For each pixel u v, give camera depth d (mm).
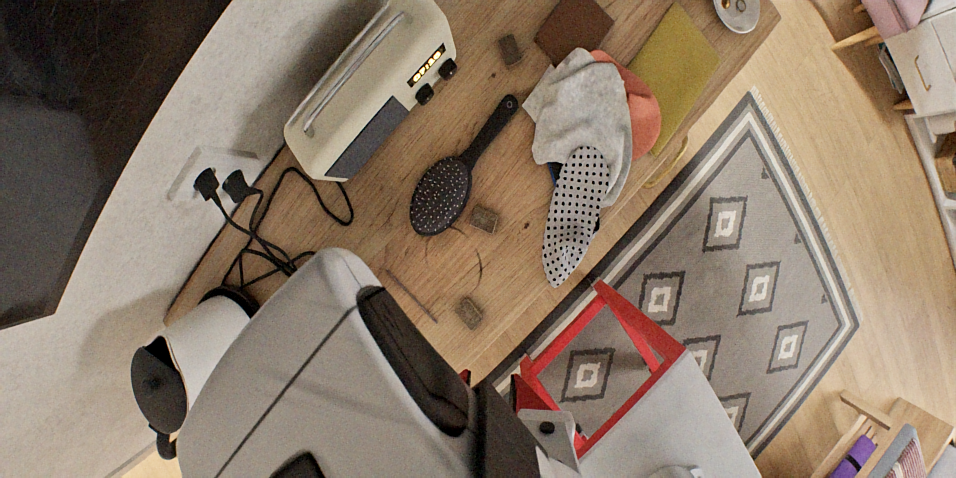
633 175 642
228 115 507
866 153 1354
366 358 72
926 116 1157
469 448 73
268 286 713
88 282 458
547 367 1546
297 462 71
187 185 510
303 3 469
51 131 171
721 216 1445
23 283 211
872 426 1417
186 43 225
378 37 477
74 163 201
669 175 1461
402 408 69
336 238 694
